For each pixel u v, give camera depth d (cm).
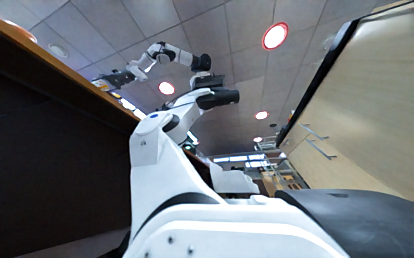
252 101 229.2
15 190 34.7
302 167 77.1
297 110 61.9
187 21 122.5
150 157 21.3
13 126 37.5
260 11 115.8
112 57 155.1
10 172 34.8
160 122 28.0
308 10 115.1
